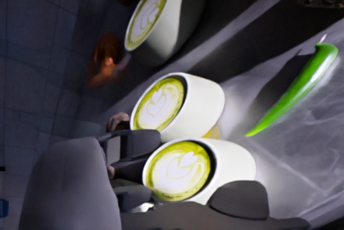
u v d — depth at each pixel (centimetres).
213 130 17.4
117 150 10.6
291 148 12.2
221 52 16.7
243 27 15.0
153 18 18.9
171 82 16.6
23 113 54.2
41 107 54.1
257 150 14.1
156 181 18.3
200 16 18.1
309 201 11.3
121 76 33.3
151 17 19.2
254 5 14.2
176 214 5.1
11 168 68.8
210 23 17.7
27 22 38.7
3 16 37.0
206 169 13.4
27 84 48.4
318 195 11.0
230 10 15.9
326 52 10.3
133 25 22.3
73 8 38.6
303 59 11.6
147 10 19.8
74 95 52.6
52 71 47.4
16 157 65.6
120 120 28.8
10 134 58.3
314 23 11.1
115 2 35.7
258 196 5.1
